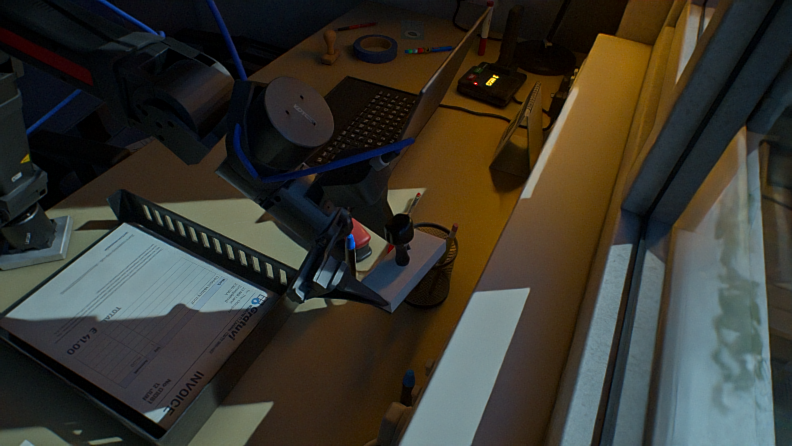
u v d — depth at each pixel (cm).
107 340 60.4
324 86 109.8
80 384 58.0
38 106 113.8
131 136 137.1
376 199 37.6
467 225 80.1
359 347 63.4
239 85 36.0
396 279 48.6
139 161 88.4
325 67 116.0
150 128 38.3
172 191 83.1
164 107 36.6
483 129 100.2
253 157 37.2
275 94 35.2
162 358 59.0
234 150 37.4
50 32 37.1
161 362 58.6
